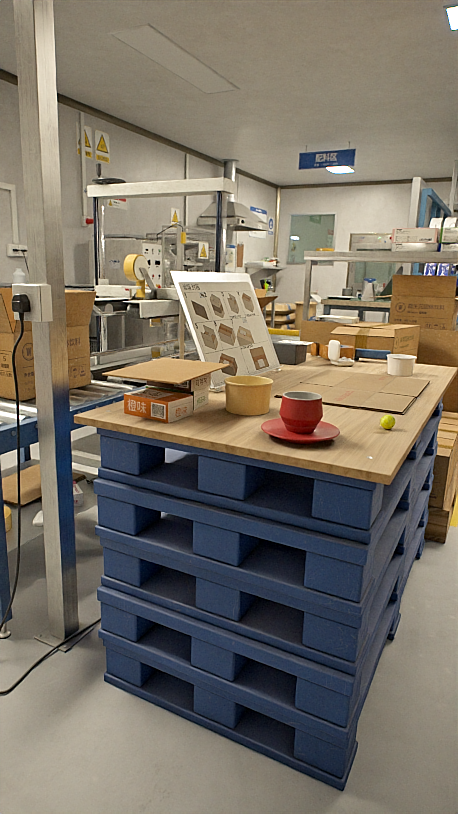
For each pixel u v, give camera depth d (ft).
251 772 3.754
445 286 9.518
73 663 4.741
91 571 6.195
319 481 3.258
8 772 3.700
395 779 3.734
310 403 3.317
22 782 3.631
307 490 3.970
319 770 3.694
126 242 14.648
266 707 3.716
